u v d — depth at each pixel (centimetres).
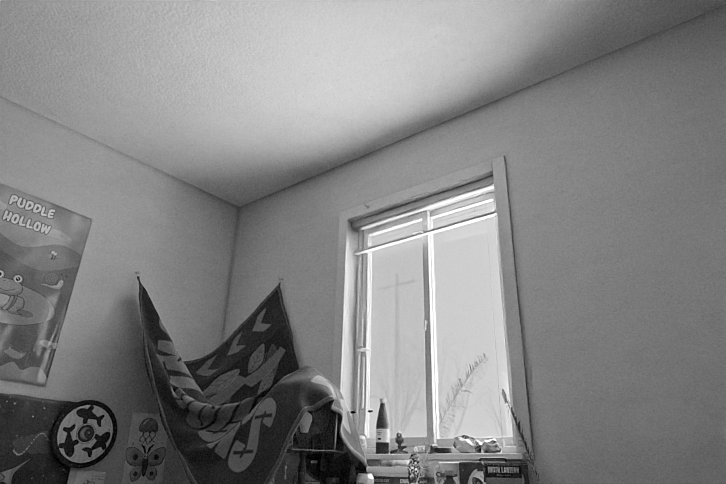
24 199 257.4
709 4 202.3
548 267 211.9
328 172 317.2
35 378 243.5
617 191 204.6
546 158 228.5
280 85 249.6
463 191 253.1
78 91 256.5
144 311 280.5
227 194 348.8
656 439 170.4
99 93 257.5
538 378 200.1
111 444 261.1
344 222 292.3
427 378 239.9
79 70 242.9
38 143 269.5
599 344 190.5
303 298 295.0
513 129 244.1
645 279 188.0
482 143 252.6
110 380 269.9
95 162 291.0
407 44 224.2
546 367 199.6
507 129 246.2
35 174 264.8
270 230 334.3
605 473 176.2
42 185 266.2
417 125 275.9
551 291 208.0
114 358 274.1
